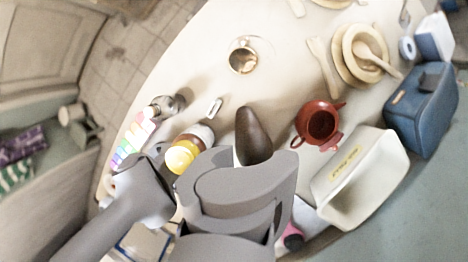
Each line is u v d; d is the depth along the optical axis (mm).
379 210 269
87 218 1903
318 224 347
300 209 333
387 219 233
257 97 276
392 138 192
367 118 265
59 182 908
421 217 153
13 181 376
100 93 1207
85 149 1194
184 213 84
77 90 1182
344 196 315
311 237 364
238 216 89
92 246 113
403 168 206
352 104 261
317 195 259
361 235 267
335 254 288
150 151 311
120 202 178
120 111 1243
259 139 239
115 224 152
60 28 614
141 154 230
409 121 175
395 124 219
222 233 78
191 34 250
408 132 189
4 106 372
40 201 682
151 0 890
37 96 705
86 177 1397
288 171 112
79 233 115
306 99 268
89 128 1328
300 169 310
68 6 533
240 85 272
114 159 314
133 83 1160
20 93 526
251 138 238
